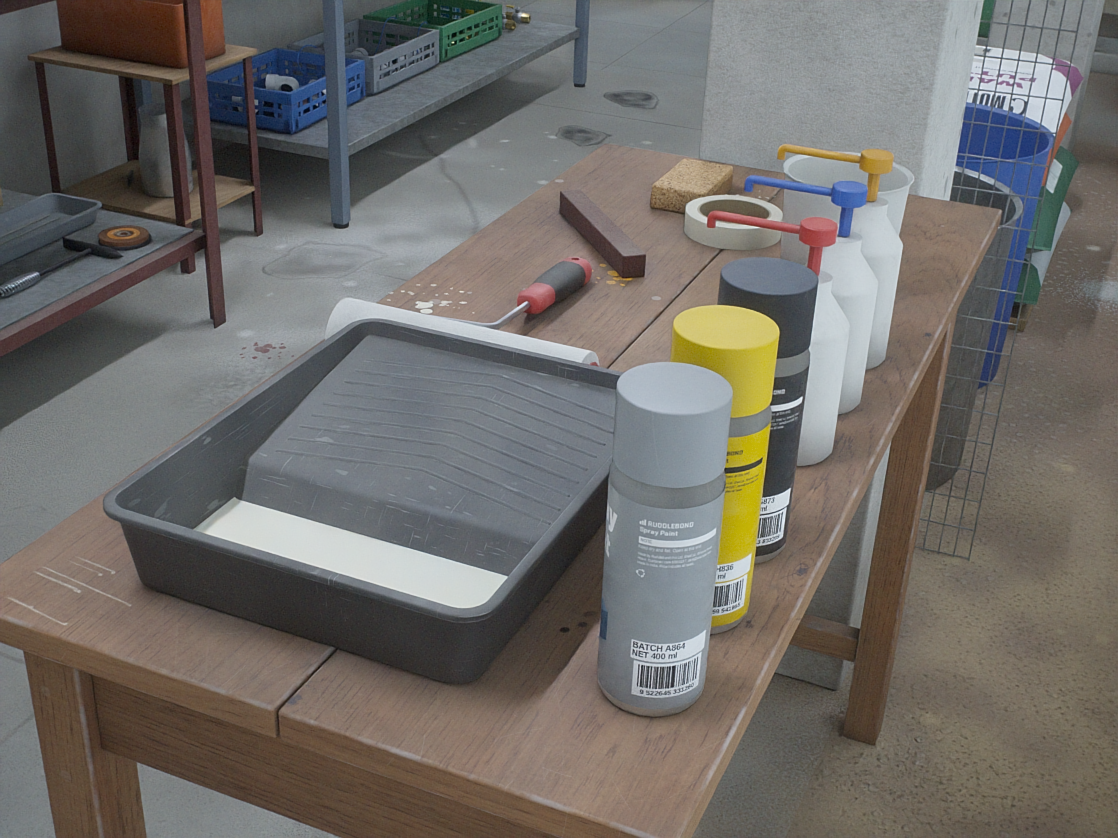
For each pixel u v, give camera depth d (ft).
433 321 3.926
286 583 2.889
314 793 3.031
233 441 3.389
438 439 3.472
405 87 13.400
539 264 4.816
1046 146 9.299
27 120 11.289
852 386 3.900
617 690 2.784
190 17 9.134
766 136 5.806
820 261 3.509
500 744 2.709
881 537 6.023
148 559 3.038
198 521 3.301
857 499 3.611
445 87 13.449
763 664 2.952
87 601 3.057
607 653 2.776
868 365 4.175
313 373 3.666
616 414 2.570
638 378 2.587
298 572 2.821
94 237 9.787
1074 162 11.893
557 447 3.436
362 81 12.855
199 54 9.301
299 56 13.002
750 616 3.098
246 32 13.655
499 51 14.712
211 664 2.886
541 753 2.691
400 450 3.440
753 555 3.002
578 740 2.726
